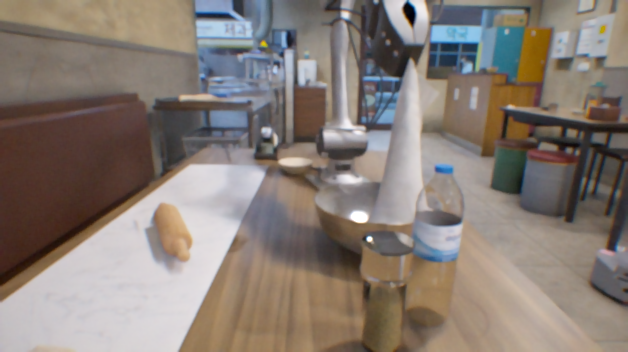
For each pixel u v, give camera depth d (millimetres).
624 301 1677
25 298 441
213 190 860
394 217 494
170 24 2046
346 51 883
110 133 1291
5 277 903
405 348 373
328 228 538
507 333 397
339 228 516
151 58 1809
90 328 391
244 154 1258
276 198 817
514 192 3274
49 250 1052
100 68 1382
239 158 1198
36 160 950
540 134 6212
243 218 701
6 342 369
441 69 6660
